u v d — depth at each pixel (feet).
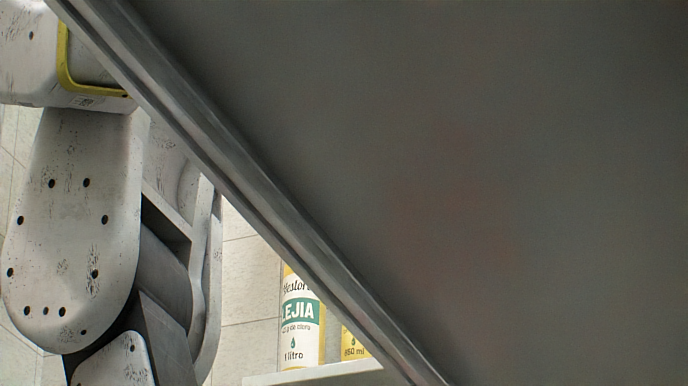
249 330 9.926
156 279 5.114
